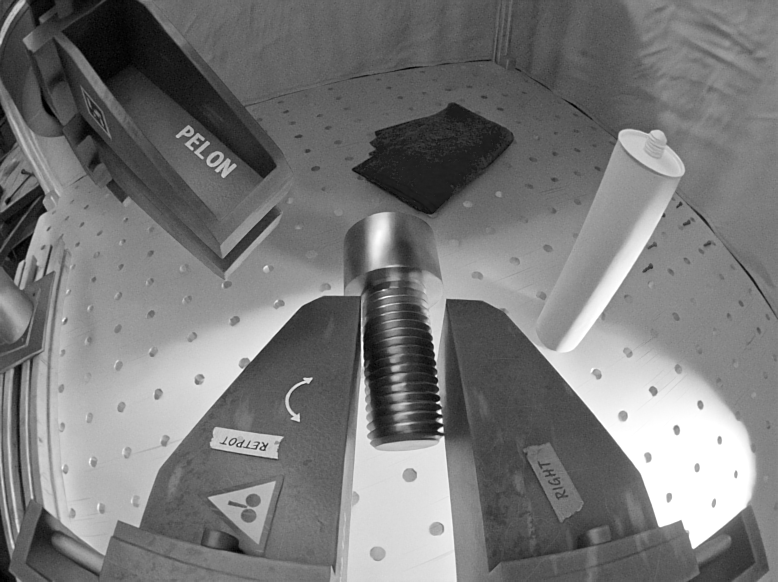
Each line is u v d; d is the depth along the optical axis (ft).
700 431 0.940
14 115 1.207
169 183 0.227
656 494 0.848
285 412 0.232
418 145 1.631
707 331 1.165
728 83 1.033
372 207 1.552
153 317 1.260
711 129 1.269
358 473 0.964
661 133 0.585
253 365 0.265
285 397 0.242
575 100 2.152
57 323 1.199
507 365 0.274
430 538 0.853
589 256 0.846
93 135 0.300
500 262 1.374
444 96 2.151
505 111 2.052
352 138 1.866
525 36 2.256
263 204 0.284
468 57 2.526
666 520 0.789
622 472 0.192
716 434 0.921
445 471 0.961
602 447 0.210
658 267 1.356
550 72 2.224
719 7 0.821
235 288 1.329
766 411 0.921
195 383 1.126
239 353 1.178
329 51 2.119
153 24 0.206
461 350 0.286
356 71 2.326
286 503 0.179
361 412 1.067
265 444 0.209
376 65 2.334
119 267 1.429
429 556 0.824
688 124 1.411
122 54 0.253
